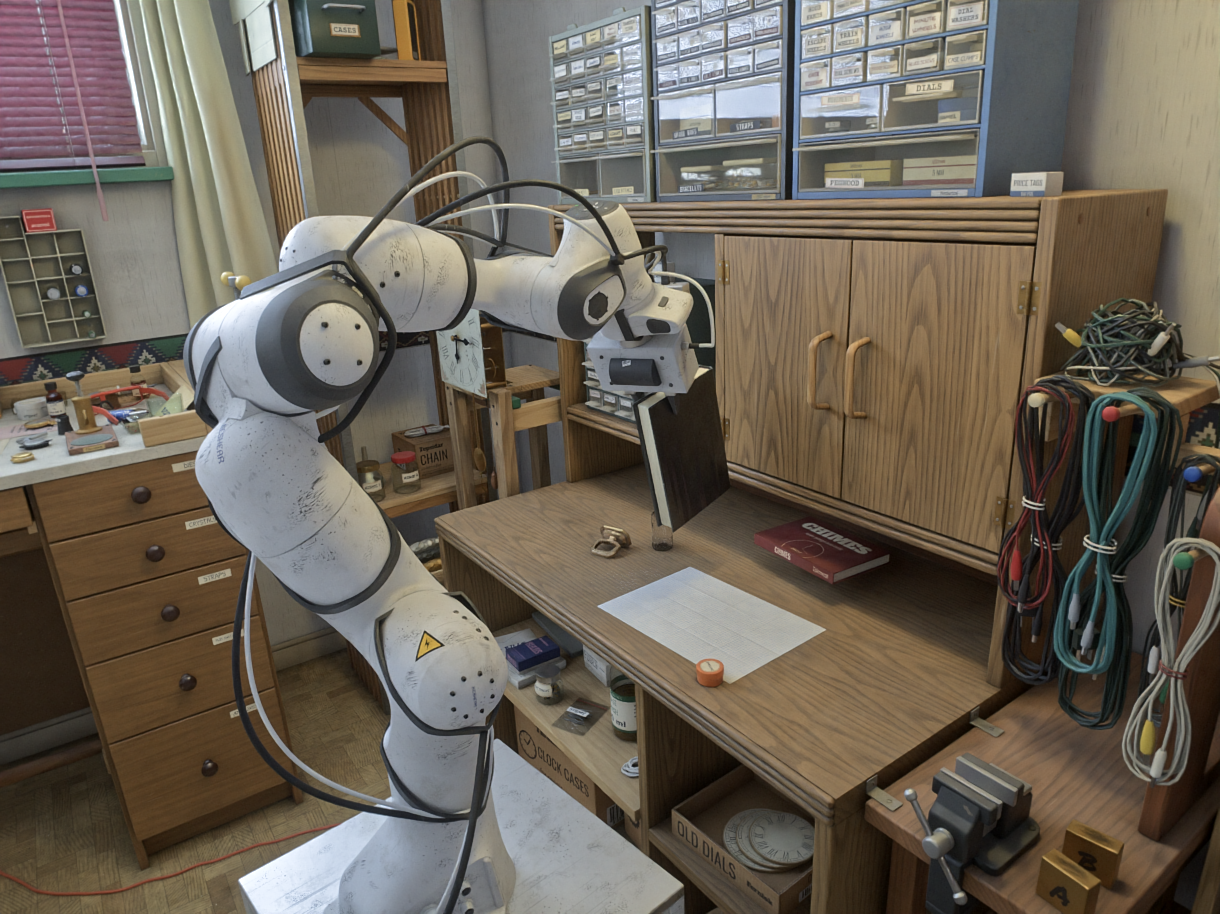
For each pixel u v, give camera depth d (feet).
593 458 6.289
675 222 4.574
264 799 6.186
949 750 3.243
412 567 2.780
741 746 3.306
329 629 8.218
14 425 5.663
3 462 4.819
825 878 3.056
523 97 7.386
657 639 4.032
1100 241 3.082
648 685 3.790
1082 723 3.072
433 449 7.276
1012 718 3.408
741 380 4.420
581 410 5.911
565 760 5.804
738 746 3.313
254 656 5.676
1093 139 3.598
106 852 5.807
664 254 3.447
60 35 5.777
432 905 2.825
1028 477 2.927
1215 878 2.793
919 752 3.210
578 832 3.375
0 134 5.719
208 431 5.142
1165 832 2.746
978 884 2.643
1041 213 2.916
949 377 3.376
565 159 5.567
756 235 4.424
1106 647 2.812
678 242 6.076
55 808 6.263
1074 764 3.121
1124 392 2.593
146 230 6.515
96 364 6.536
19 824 6.107
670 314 3.460
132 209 6.425
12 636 6.587
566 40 5.217
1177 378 2.819
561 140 5.463
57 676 6.850
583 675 5.517
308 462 2.309
